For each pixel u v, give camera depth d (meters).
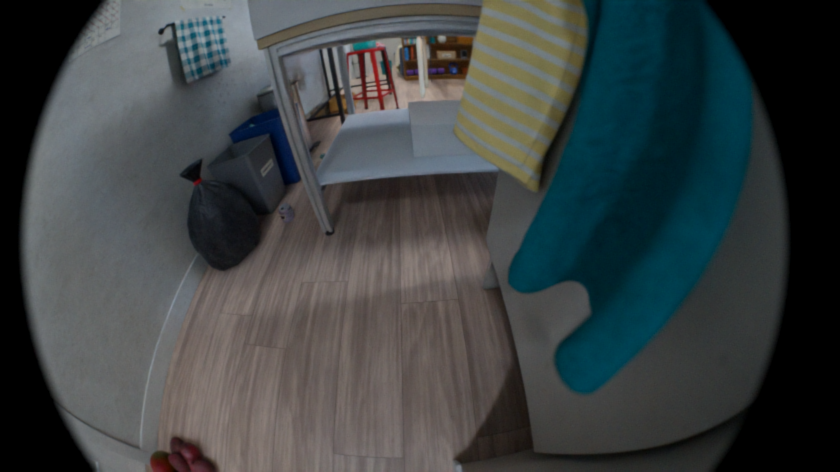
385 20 0.443
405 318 0.716
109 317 0.328
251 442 0.435
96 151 0.258
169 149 0.659
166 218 0.681
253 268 0.900
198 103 0.783
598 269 0.178
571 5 0.123
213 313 0.748
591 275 0.192
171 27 0.370
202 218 0.708
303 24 0.419
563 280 0.230
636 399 0.122
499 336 0.643
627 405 0.132
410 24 0.459
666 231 0.060
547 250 0.198
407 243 0.928
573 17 0.133
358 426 0.499
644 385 0.118
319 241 0.976
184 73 0.575
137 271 0.507
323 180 0.864
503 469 0.276
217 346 0.650
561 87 0.200
